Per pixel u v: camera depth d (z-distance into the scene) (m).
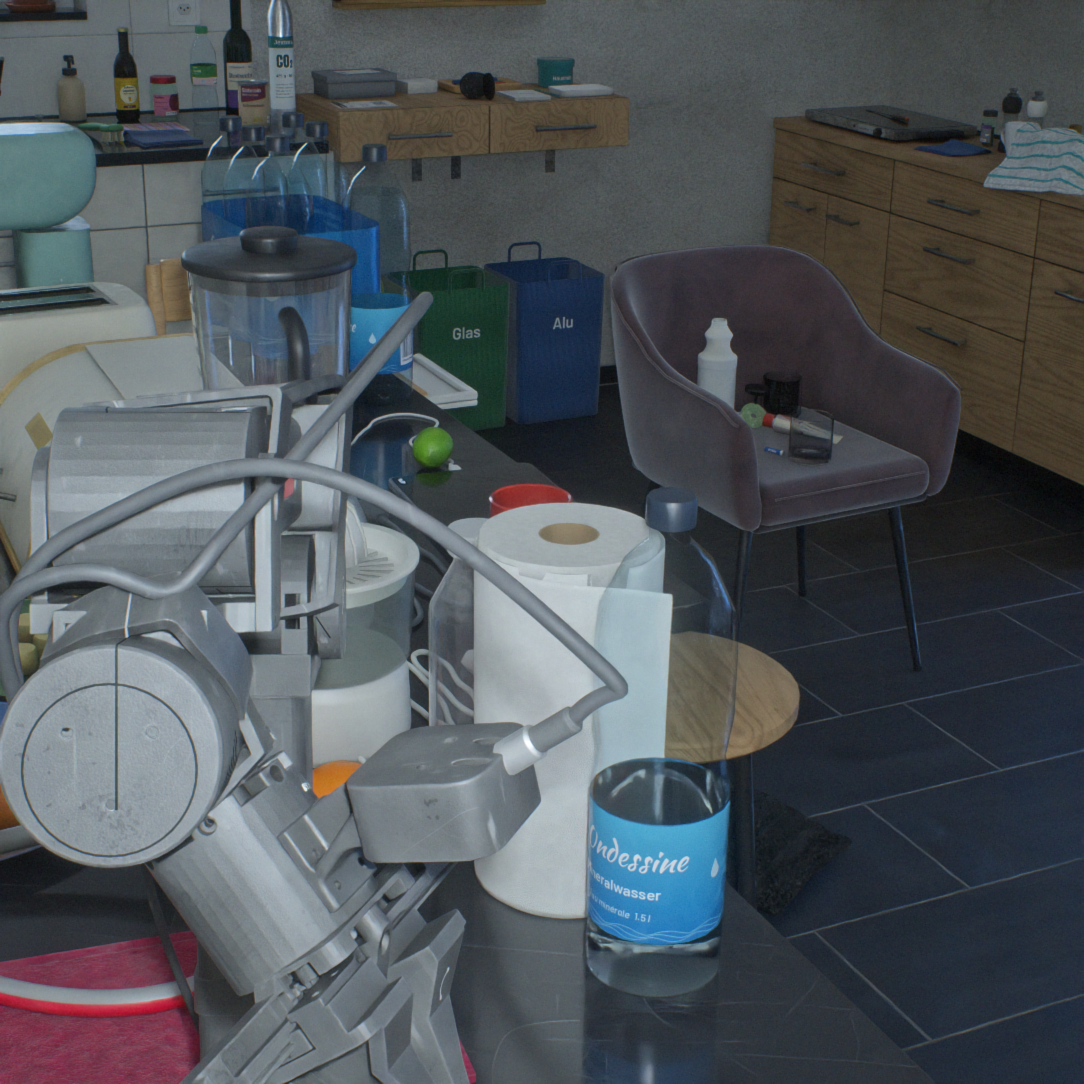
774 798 3.061
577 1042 1.140
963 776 3.350
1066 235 4.486
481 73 4.908
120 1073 1.099
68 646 0.530
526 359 5.222
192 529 0.562
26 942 1.233
